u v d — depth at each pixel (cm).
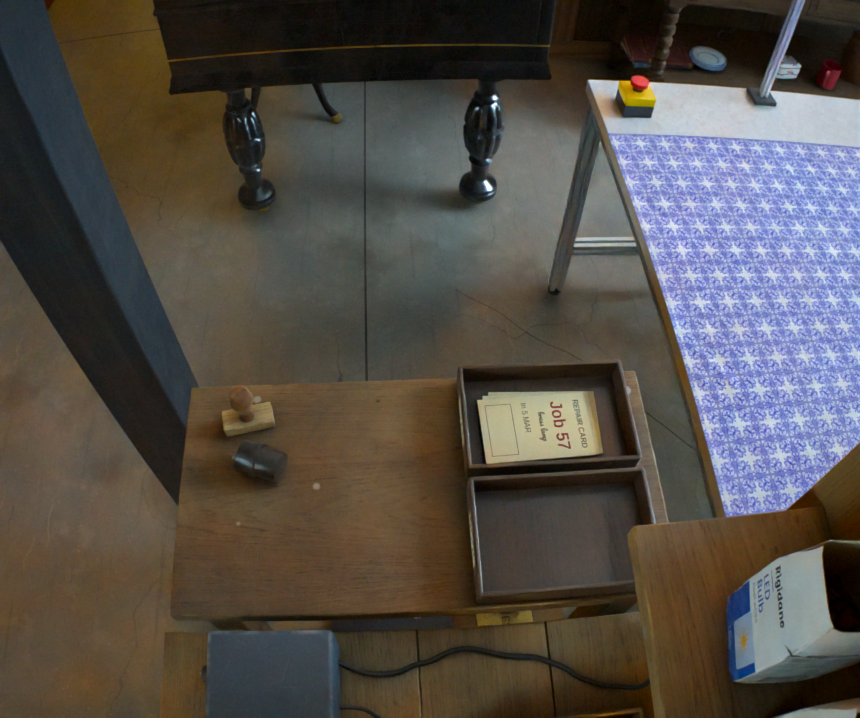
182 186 243.9
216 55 170.9
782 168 143.6
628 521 79.8
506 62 178.7
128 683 155.4
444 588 76.1
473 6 164.1
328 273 222.6
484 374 88.4
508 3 163.6
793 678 39.5
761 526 47.0
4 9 48.0
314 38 169.4
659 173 140.5
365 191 242.2
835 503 46.3
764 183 140.5
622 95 148.5
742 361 116.1
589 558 77.5
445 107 268.4
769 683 41.1
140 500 181.1
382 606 74.9
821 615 32.4
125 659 158.6
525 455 83.5
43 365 203.0
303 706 66.2
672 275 125.8
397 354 206.8
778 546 46.2
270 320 212.7
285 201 239.5
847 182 142.6
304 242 229.5
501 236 232.0
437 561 77.7
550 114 267.7
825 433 108.8
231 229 232.5
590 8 269.1
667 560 45.8
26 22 52.1
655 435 193.9
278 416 87.0
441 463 84.1
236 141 204.4
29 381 199.9
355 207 238.1
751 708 40.3
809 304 123.2
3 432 190.5
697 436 111.9
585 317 215.1
